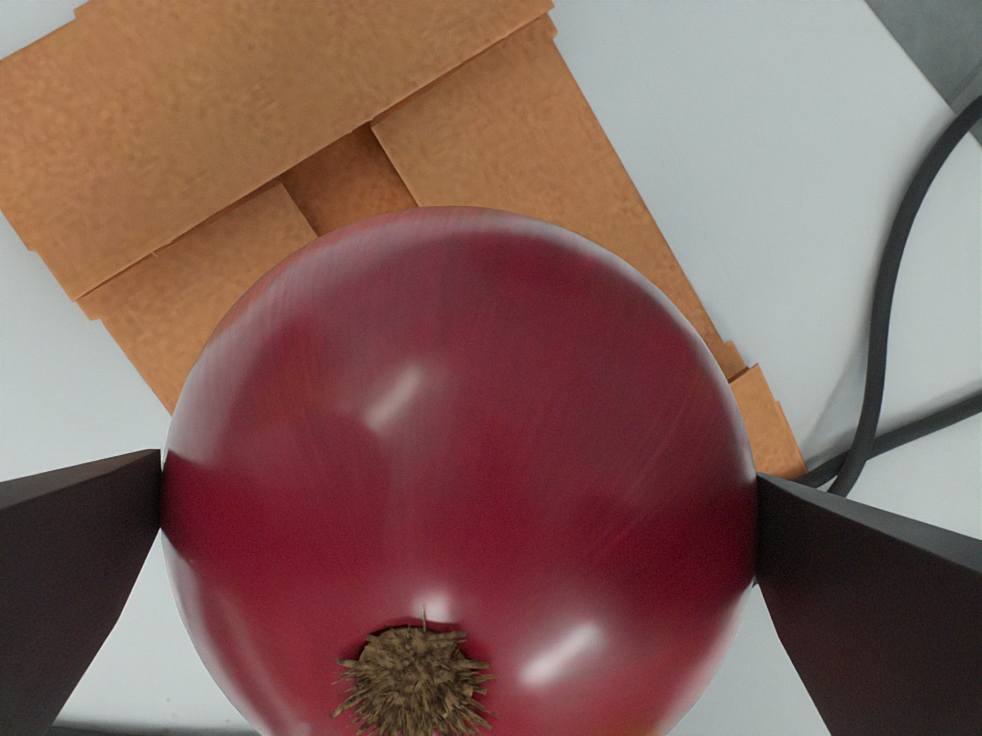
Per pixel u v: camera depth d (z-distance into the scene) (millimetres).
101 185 183
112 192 183
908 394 243
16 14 184
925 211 238
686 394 89
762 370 232
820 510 87
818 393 237
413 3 193
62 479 82
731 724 242
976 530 253
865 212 234
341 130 189
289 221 195
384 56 191
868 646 79
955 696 68
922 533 78
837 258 234
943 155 230
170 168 184
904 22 1036
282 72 188
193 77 186
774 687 244
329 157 201
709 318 226
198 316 196
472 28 194
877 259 236
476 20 194
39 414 193
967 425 249
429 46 192
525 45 207
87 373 195
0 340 190
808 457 238
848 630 82
